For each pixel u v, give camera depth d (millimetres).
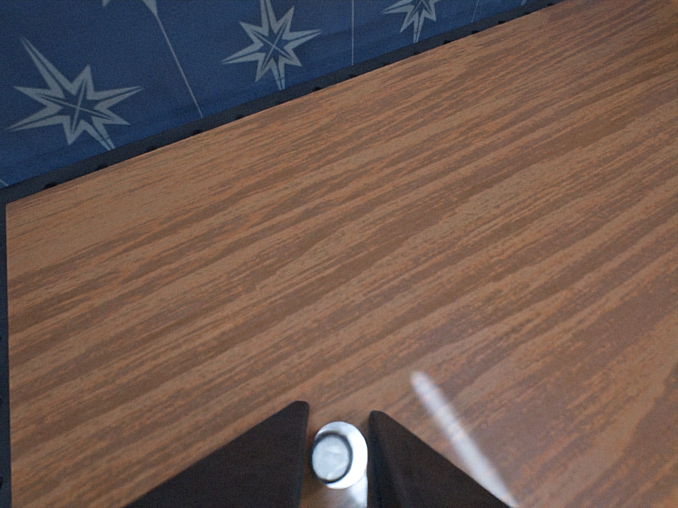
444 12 212
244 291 123
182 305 121
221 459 56
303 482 91
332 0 171
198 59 160
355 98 186
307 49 184
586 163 153
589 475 90
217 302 121
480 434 96
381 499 67
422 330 113
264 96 191
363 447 90
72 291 126
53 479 94
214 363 109
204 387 106
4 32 121
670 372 103
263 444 63
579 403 99
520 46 209
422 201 144
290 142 168
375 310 118
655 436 94
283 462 58
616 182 146
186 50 155
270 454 60
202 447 97
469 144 162
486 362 107
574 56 201
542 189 145
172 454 96
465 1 214
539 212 138
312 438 97
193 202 148
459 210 140
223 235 138
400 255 129
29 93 137
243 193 150
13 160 152
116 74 148
